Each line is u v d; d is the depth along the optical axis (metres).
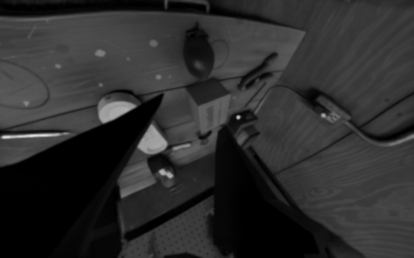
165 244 0.429
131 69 0.189
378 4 0.208
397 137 0.234
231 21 0.209
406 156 0.232
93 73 0.164
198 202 0.566
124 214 0.489
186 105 0.320
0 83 0.111
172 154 0.497
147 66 0.199
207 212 0.525
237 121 0.464
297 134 0.512
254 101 0.511
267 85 0.460
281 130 0.582
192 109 0.297
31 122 0.159
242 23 0.222
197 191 0.598
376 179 0.295
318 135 0.434
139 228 0.466
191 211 0.520
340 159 0.382
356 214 0.358
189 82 0.269
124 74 0.189
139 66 0.192
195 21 0.183
